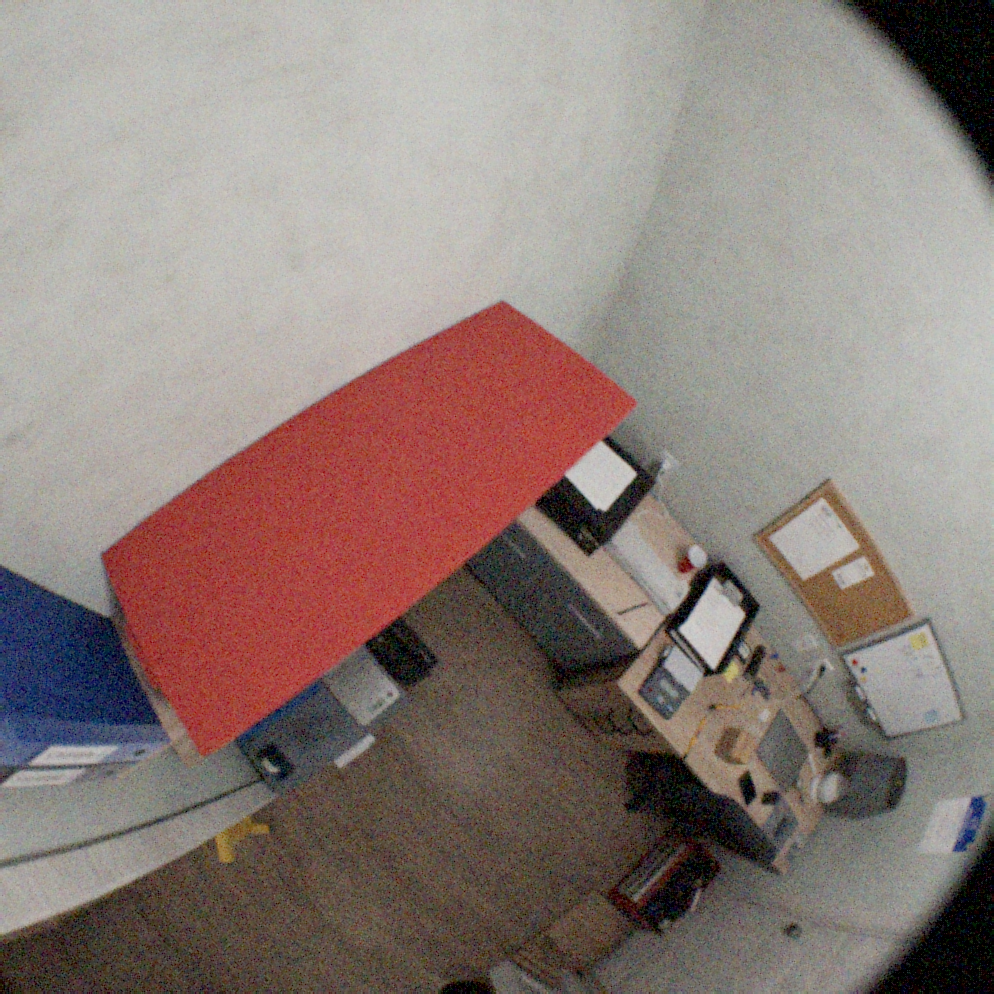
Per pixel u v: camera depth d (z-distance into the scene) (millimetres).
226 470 575
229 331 435
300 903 1389
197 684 444
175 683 442
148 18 117
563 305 936
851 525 740
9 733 245
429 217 486
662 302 987
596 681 1437
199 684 444
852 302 487
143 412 427
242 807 898
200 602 490
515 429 603
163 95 187
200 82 196
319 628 478
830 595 885
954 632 401
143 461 477
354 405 623
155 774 698
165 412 452
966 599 356
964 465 326
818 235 472
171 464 516
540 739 1780
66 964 871
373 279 519
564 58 334
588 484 1287
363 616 485
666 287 943
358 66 257
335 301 508
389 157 375
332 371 608
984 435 241
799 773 950
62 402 337
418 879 1469
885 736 687
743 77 337
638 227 865
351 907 1390
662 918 1039
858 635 799
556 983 1074
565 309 959
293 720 1222
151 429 453
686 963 741
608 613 1270
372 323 585
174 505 551
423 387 639
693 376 1047
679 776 1262
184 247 320
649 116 515
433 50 270
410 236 495
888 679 682
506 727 1815
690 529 1391
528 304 827
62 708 344
